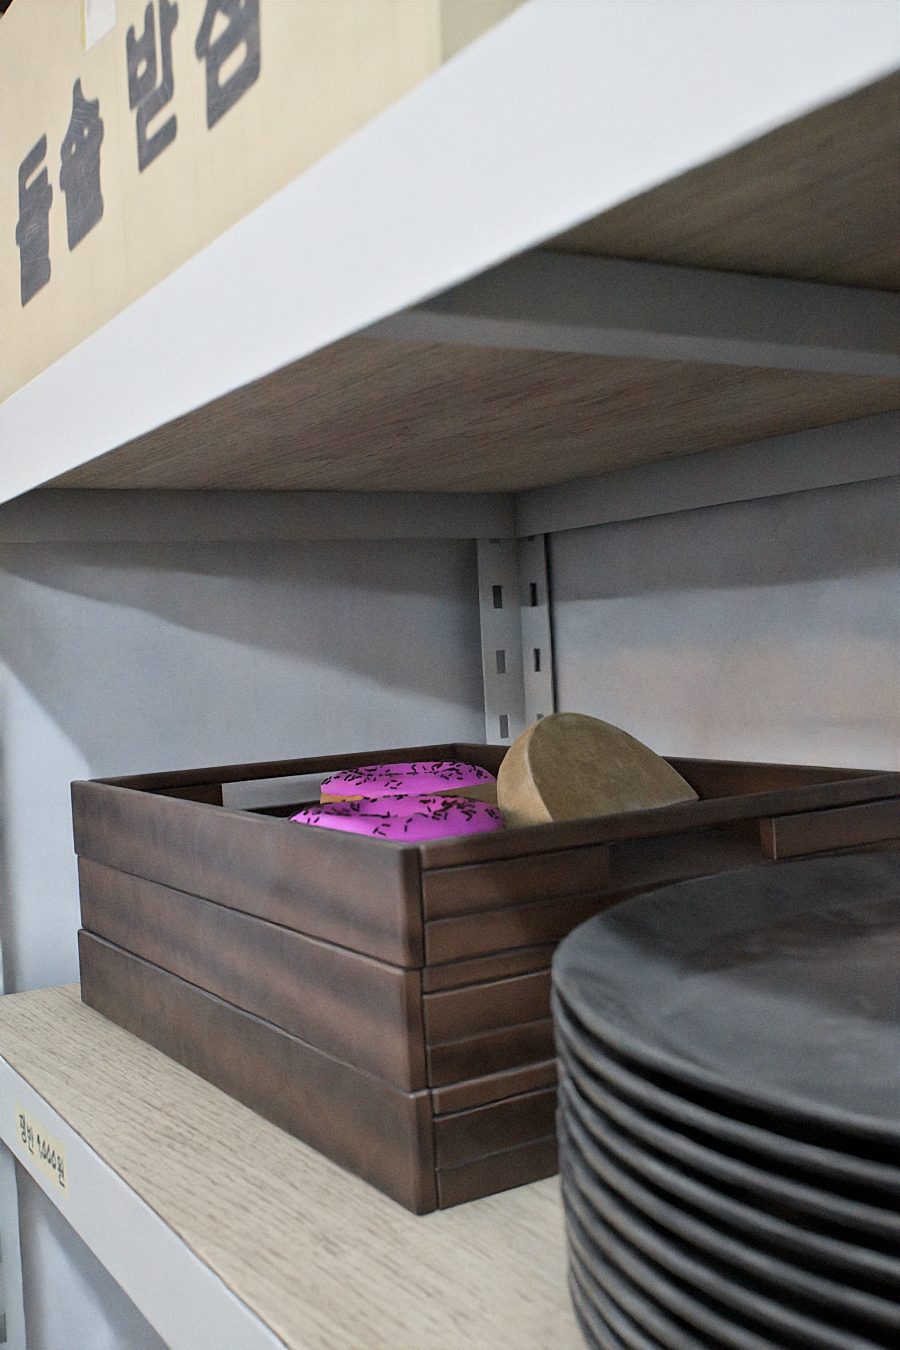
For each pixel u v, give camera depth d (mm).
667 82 230
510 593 1065
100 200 615
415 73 391
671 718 931
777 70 209
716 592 885
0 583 892
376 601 1032
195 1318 478
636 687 961
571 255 396
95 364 512
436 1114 502
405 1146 501
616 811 680
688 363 575
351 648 1021
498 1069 516
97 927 807
